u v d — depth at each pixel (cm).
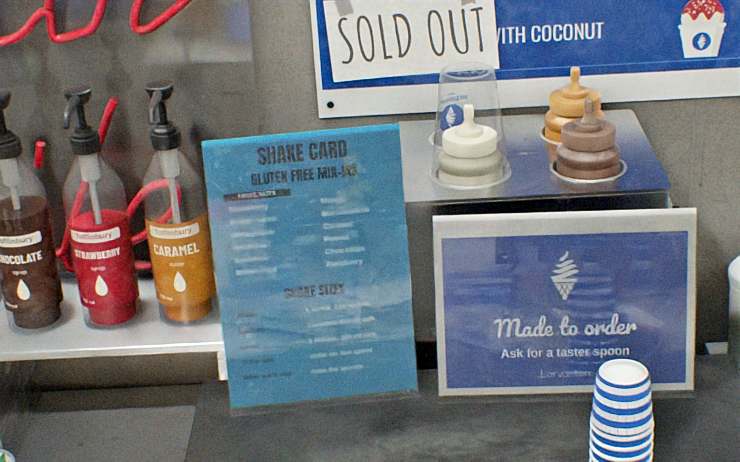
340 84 169.2
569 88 160.1
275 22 166.4
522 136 162.6
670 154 173.9
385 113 170.8
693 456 133.6
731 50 167.2
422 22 165.6
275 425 143.4
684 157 174.1
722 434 136.8
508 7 164.9
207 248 163.1
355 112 170.8
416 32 166.2
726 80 168.9
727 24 165.8
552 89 169.4
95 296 163.3
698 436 136.8
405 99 170.0
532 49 167.2
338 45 166.7
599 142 148.2
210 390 150.7
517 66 168.1
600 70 168.4
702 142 173.2
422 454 136.8
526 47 167.1
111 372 187.9
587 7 164.9
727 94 169.7
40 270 162.6
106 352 161.7
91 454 173.6
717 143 173.2
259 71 169.1
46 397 187.2
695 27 166.0
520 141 161.1
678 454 134.1
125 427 179.0
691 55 167.5
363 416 144.0
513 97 169.9
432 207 147.3
